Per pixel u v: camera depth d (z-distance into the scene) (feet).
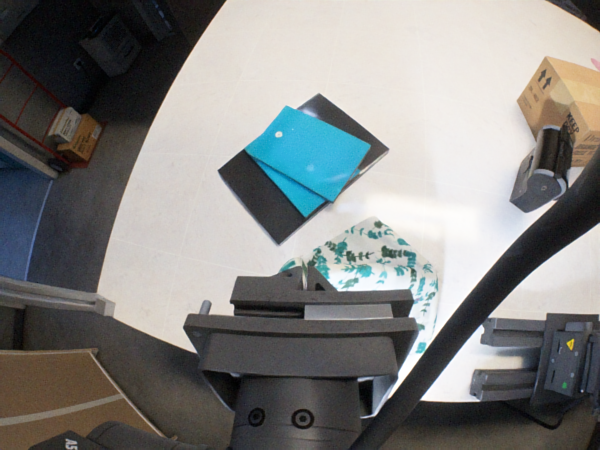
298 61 1.676
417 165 1.350
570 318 0.860
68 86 5.110
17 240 5.251
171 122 1.683
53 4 3.436
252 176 1.427
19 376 1.969
